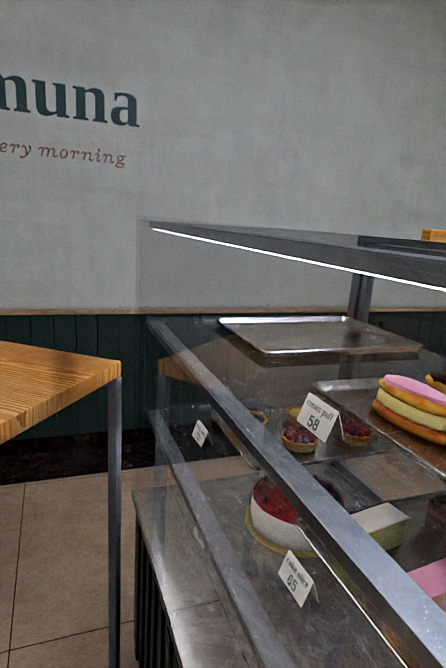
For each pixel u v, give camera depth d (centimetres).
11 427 70.6
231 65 229.0
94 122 215.6
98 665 134.6
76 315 236.5
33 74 202.3
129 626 148.0
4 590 158.7
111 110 216.4
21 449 246.8
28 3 194.6
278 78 238.6
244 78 232.9
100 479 227.9
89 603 155.7
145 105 220.9
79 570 169.6
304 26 235.7
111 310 241.4
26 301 227.7
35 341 233.3
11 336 228.7
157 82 219.9
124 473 234.5
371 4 244.2
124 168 225.7
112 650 121.1
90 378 89.8
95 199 225.2
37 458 243.2
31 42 198.8
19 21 195.3
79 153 217.2
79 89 209.6
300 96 245.2
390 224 287.2
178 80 222.8
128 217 232.8
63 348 239.0
